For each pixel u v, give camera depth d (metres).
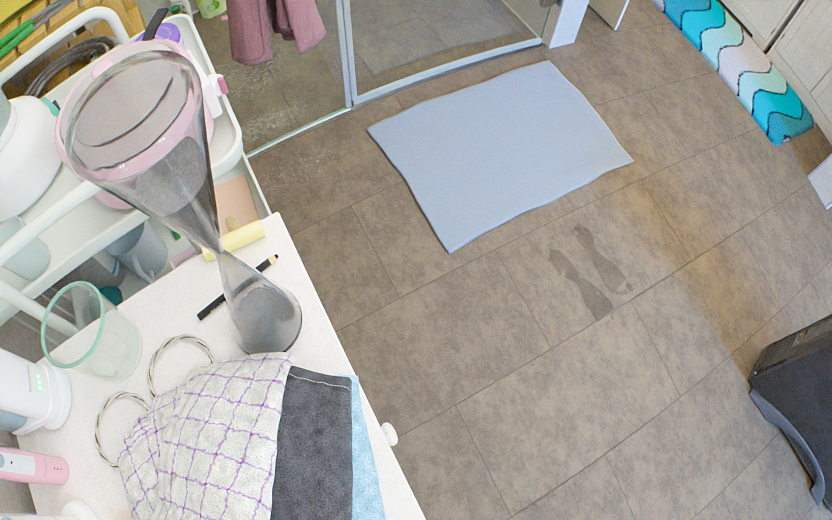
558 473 1.170
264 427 0.362
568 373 1.224
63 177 0.468
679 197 1.346
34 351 0.608
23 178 0.420
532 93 1.418
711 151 1.396
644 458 1.173
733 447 1.173
